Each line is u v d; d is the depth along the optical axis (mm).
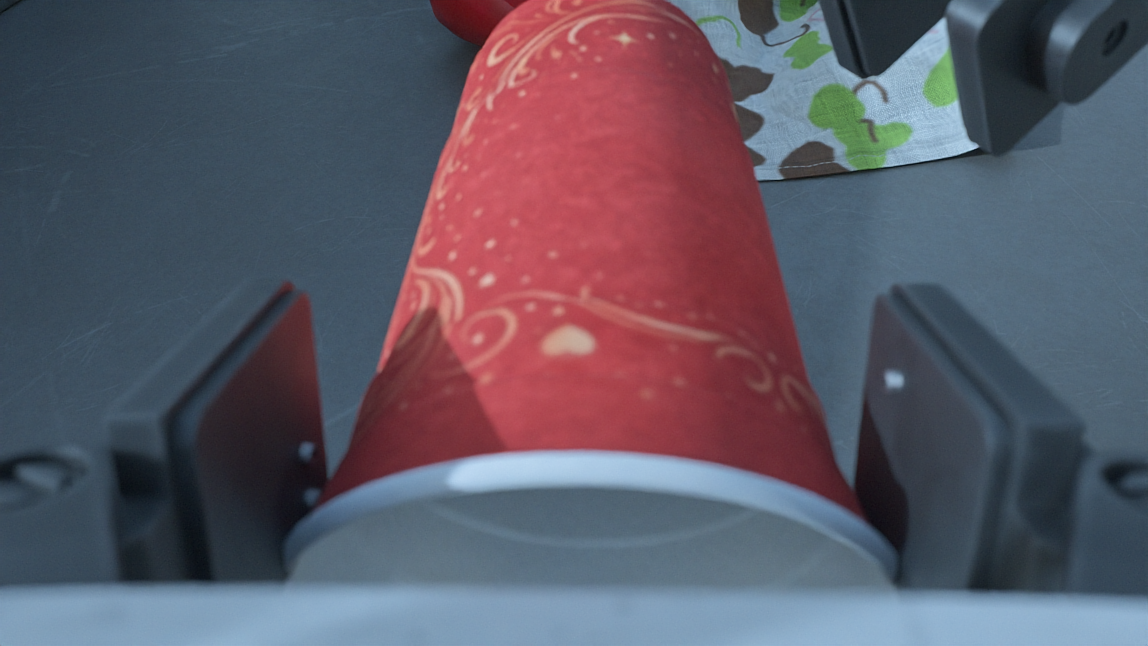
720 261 128
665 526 164
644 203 130
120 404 85
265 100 439
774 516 151
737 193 143
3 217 387
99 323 338
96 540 70
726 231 133
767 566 149
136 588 81
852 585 131
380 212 375
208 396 90
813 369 304
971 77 141
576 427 99
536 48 160
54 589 65
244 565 98
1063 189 361
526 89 151
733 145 154
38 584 65
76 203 391
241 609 52
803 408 119
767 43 446
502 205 133
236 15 502
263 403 103
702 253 127
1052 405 85
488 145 146
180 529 87
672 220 129
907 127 386
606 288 118
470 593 53
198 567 90
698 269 124
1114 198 355
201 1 516
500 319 115
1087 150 377
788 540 146
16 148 423
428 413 108
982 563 88
